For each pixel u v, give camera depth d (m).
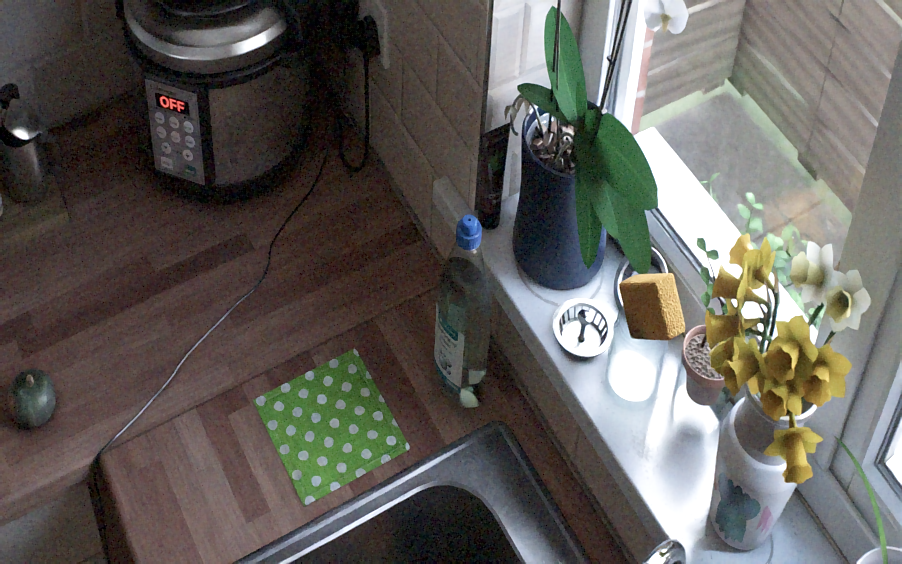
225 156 1.843
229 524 1.574
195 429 1.661
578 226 1.499
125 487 1.597
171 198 1.922
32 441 1.631
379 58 1.842
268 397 1.698
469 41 1.579
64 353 1.726
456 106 1.669
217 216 1.903
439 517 1.664
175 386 1.702
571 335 1.582
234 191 1.884
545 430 1.686
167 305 1.790
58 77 1.965
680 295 1.580
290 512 1.590
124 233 1.873
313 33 1.818
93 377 1.703
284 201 1.929
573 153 1.544
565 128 1.593
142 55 1.774
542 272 1.621
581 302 1.590
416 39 1.725
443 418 1.693
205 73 1.747
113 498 1.589
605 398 1.529
